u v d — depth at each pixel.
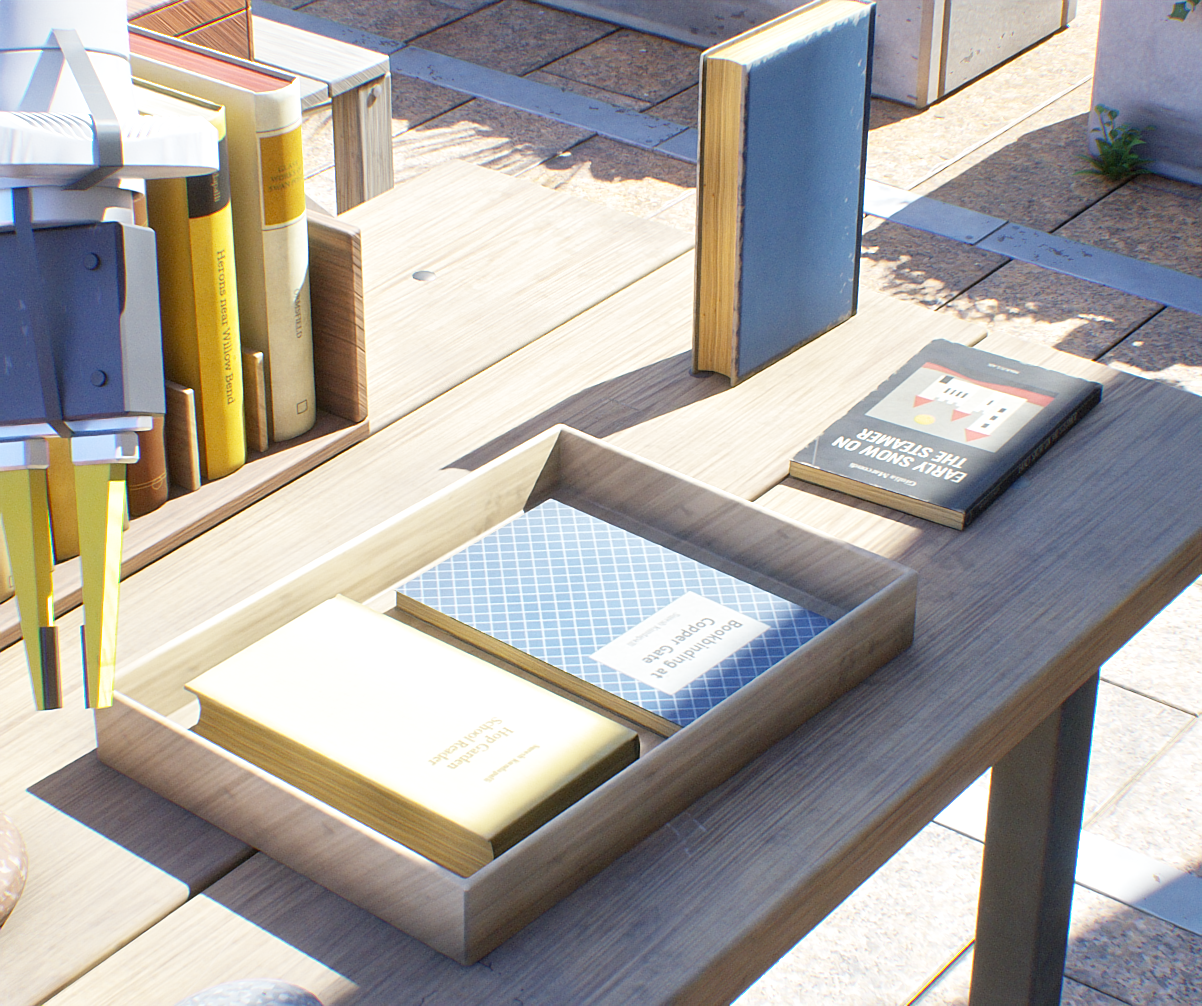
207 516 1.543
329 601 1.417
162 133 1.021
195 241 1.495
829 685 1.401
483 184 1.945
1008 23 4.114
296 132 1.525
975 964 1.750
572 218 1.899
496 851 1.265
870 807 1.336
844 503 1.579
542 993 1.219
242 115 1.510
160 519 1.534
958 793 1.398
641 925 1.260
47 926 1.255
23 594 1.071
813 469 1.592
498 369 1.712
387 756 1.304
